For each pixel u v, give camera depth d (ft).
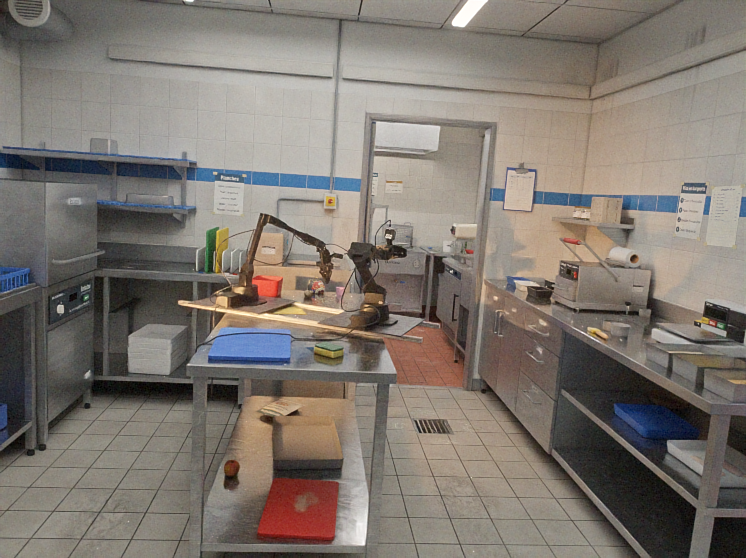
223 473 8.111
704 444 7.736
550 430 10.134
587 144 14.159
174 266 13.045
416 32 13.455
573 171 14.228
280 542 6.622
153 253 13.650
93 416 11.687
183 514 8.465
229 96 13.326
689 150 10.209
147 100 13.195
